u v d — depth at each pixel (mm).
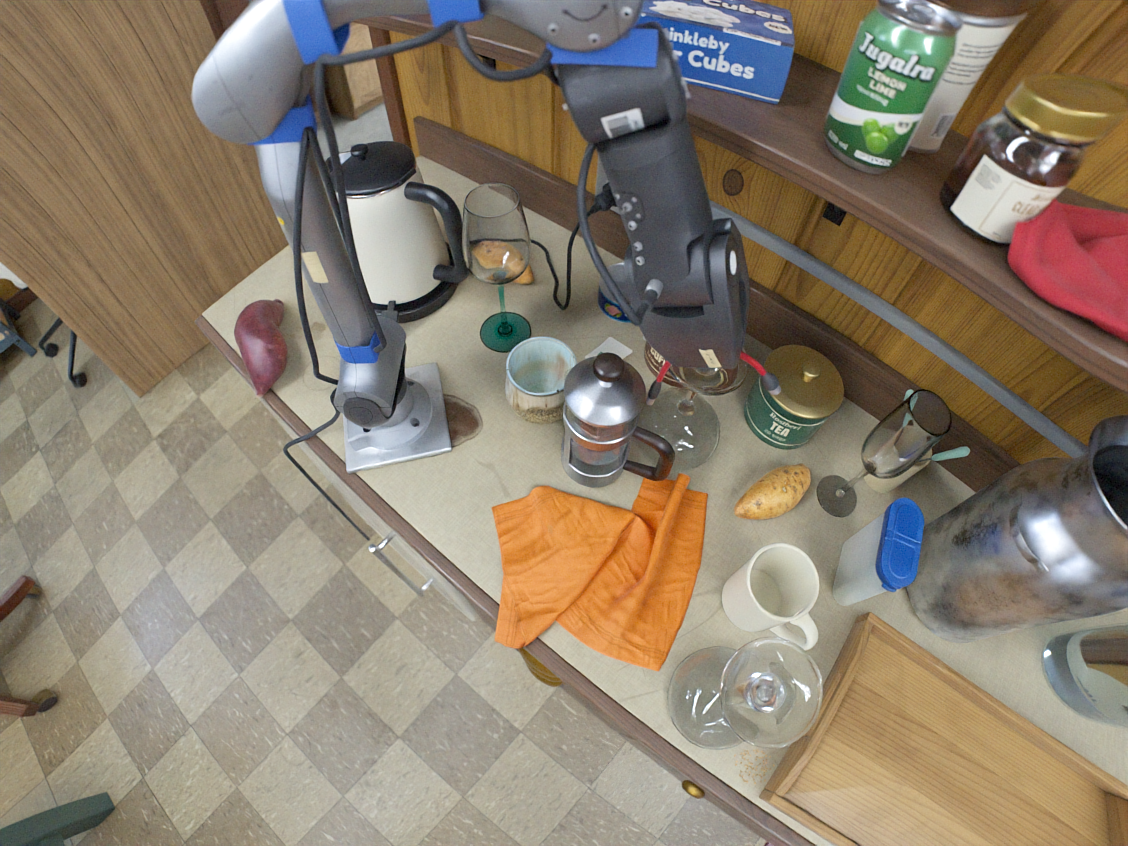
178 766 1191
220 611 1425
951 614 497
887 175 343
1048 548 371
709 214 360
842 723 499
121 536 1529
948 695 501
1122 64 305
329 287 457
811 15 411
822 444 678
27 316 2067
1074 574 356
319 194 386
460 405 713
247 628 1404
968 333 525
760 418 657
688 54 374
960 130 390
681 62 382
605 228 814
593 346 758
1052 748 450
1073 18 303
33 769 1165
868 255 562
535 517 629
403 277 726
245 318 695
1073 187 355
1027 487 406
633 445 682
